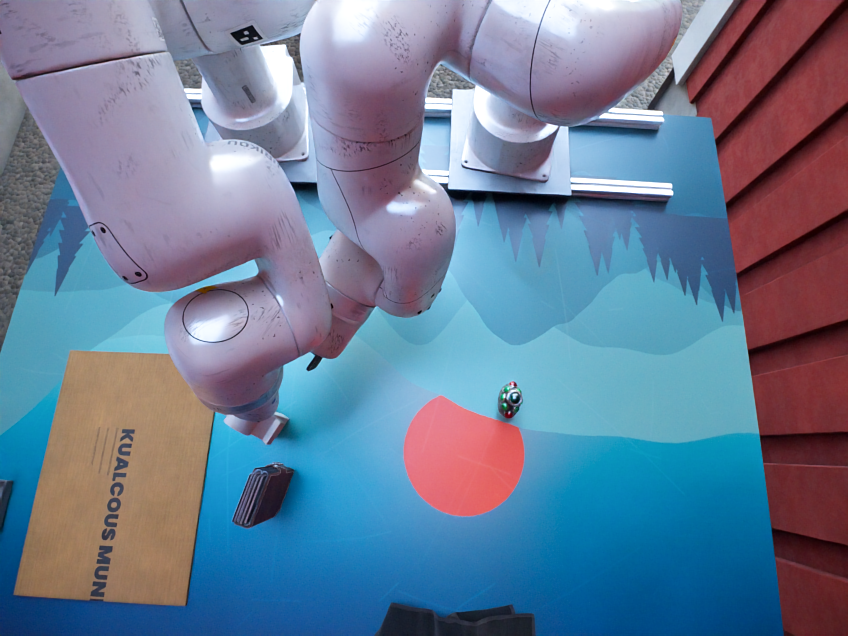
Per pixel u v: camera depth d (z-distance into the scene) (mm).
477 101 600
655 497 557
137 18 225
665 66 1703
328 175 327
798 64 971
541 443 574
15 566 525
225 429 574
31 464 559
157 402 579
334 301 449
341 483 558
